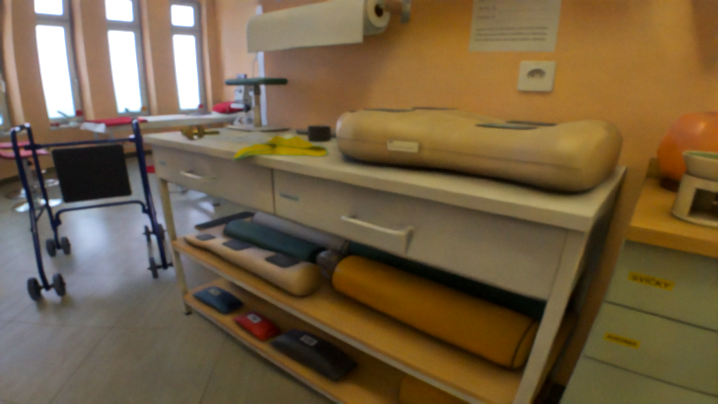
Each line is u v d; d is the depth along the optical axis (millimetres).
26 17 3385
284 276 985
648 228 464
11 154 2586
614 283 527
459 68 983
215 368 1196
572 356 1003
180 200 3051
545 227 514
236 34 5088
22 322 1354
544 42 836
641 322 514
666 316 490
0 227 2345
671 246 451
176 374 1157
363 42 1142
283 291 1034
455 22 951
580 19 774
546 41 832
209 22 5253
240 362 1231
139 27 4788
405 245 678
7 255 1934
